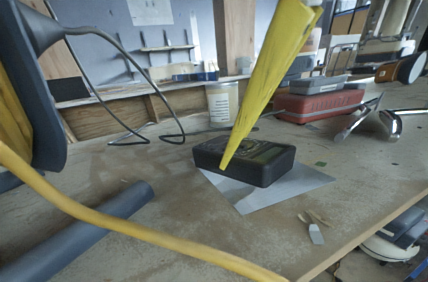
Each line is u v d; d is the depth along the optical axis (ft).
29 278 0.366
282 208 0.530
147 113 5.424
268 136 1.043
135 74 17.135
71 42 14.076
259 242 0.438
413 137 0.835
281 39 0.317
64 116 4.539
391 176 0.603
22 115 0.393
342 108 1.135
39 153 0.532
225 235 0.468
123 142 1.246
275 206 0.540
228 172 0.676
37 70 0.327
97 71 15.730
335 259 0.433
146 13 15.218
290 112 1.141
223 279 0.372
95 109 4.767
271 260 0.395
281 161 0.601
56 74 4.098
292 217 0.496
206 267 0.398
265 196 0.580
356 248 4.194
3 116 0.348
